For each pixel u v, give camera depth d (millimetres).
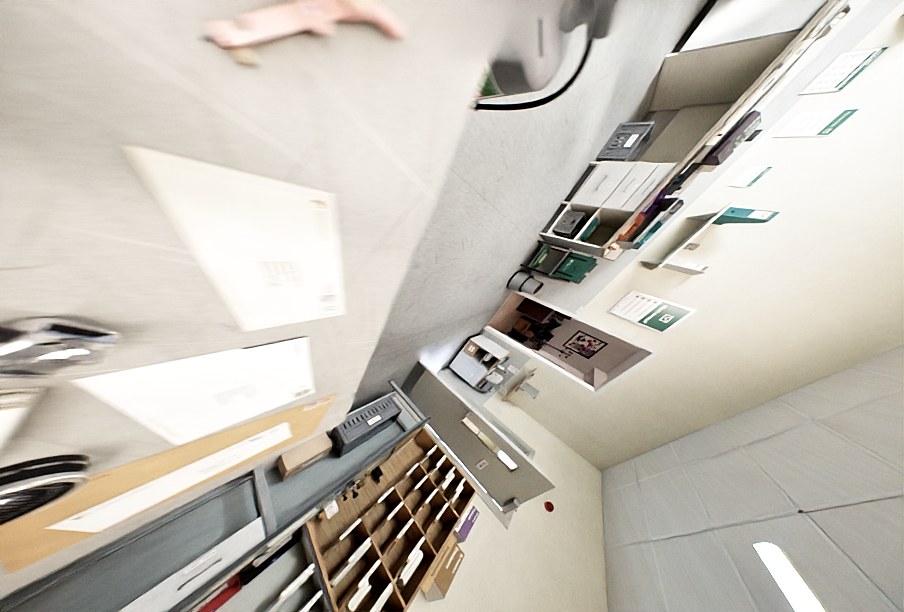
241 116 132
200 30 106
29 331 118
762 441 1586
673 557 1450
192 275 167
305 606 984
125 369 180
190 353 205
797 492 1247
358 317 333
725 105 1726
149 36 99
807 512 1167
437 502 1656
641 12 1115
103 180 116
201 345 207
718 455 1748
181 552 1150
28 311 128
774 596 1034
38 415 163
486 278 2184
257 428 353
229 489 1395
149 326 171
